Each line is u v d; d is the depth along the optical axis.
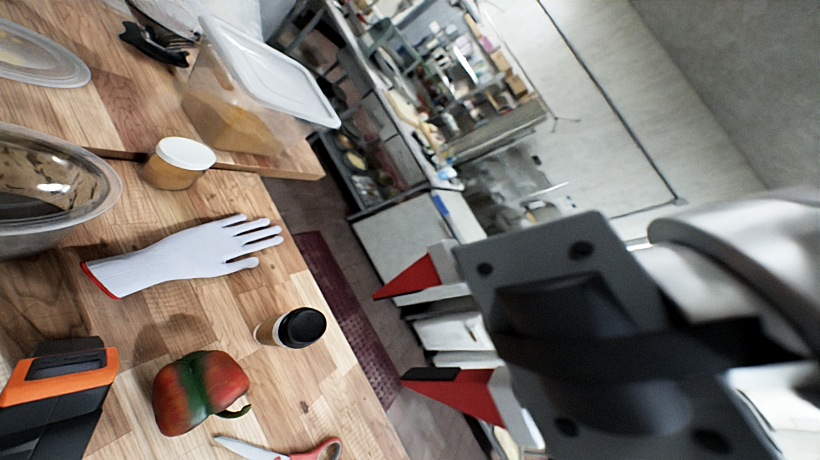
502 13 3.207
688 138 2.643
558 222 0.080
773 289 0.051
